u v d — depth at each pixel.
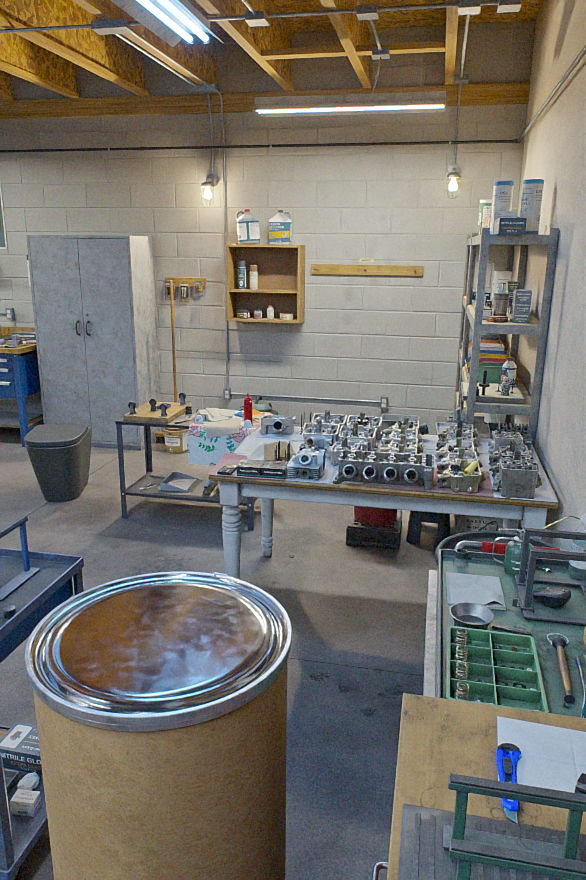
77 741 1.299
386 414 5.803
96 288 5.610
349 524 4.104
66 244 5.562
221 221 5.728
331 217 5.535
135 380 5.760
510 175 5.179
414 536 4.117
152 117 5.616
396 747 2.450
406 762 1.146
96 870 1.376
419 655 3.003
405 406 5.827
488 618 1.700
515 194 5.208
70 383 5.895
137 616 1.579
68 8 4.390
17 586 1.910
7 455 5.768
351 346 5.784
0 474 5.294
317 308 5.760
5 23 3.755
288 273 5.721
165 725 1.257
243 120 5.478
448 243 5.402
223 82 5.428
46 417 6.035
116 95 5.629
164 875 1.358
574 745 1.188
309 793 2.240
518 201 5.220
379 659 2.971
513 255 5.265
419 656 2.996
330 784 2.279
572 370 2.765
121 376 5.777
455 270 5.445
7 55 4.770
